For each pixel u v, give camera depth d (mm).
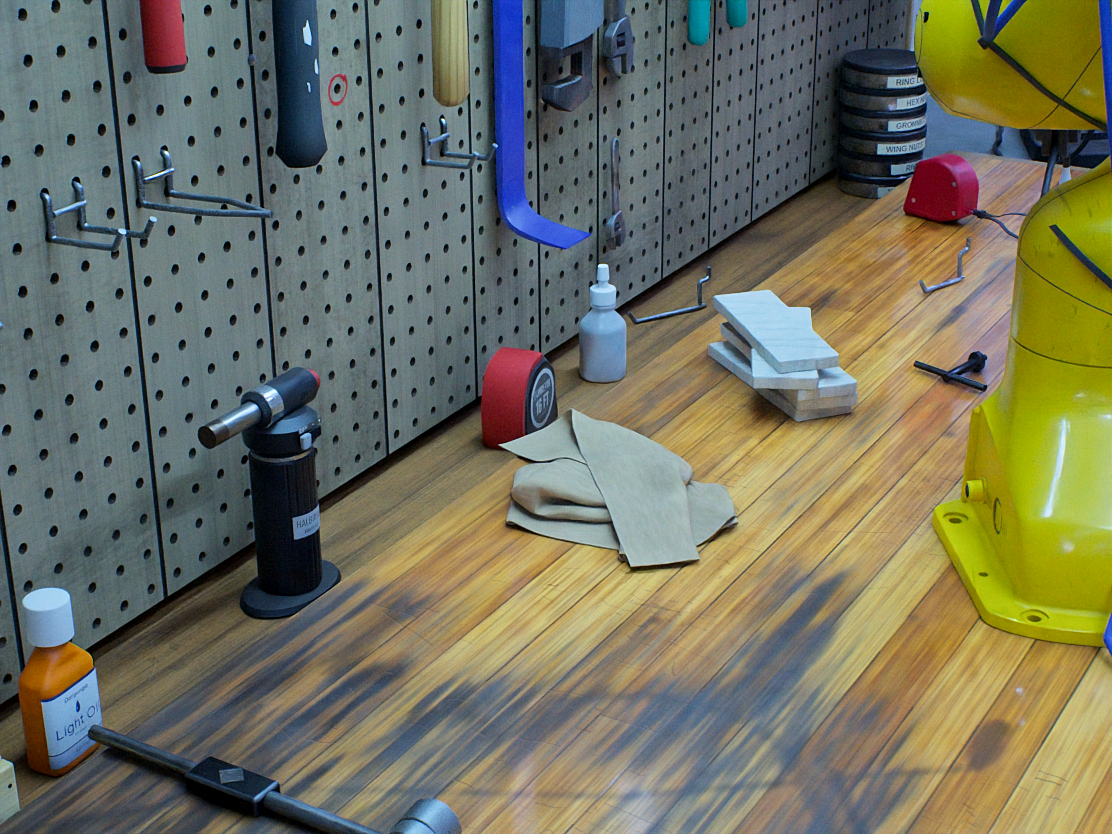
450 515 1292
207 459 1239
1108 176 1157
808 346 1440
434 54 1327
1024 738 1036
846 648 1126
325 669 1108
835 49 2060
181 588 1272
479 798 989
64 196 1076
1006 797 986
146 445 1182
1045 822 965
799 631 1144
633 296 1745
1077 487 1143
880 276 1734
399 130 1357
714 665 1109
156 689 1155
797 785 997
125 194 1121
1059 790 991
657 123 1717
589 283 1670
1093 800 983
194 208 1111
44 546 1119
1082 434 1159
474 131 1446
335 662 1116
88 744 1084
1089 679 1091
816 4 1988
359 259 1346
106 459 1159
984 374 1516
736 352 1537
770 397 1466
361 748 1032
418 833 914
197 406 1219
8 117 1027
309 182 1276
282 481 1211
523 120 1477
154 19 1066
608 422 1398
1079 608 1140
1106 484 1141
